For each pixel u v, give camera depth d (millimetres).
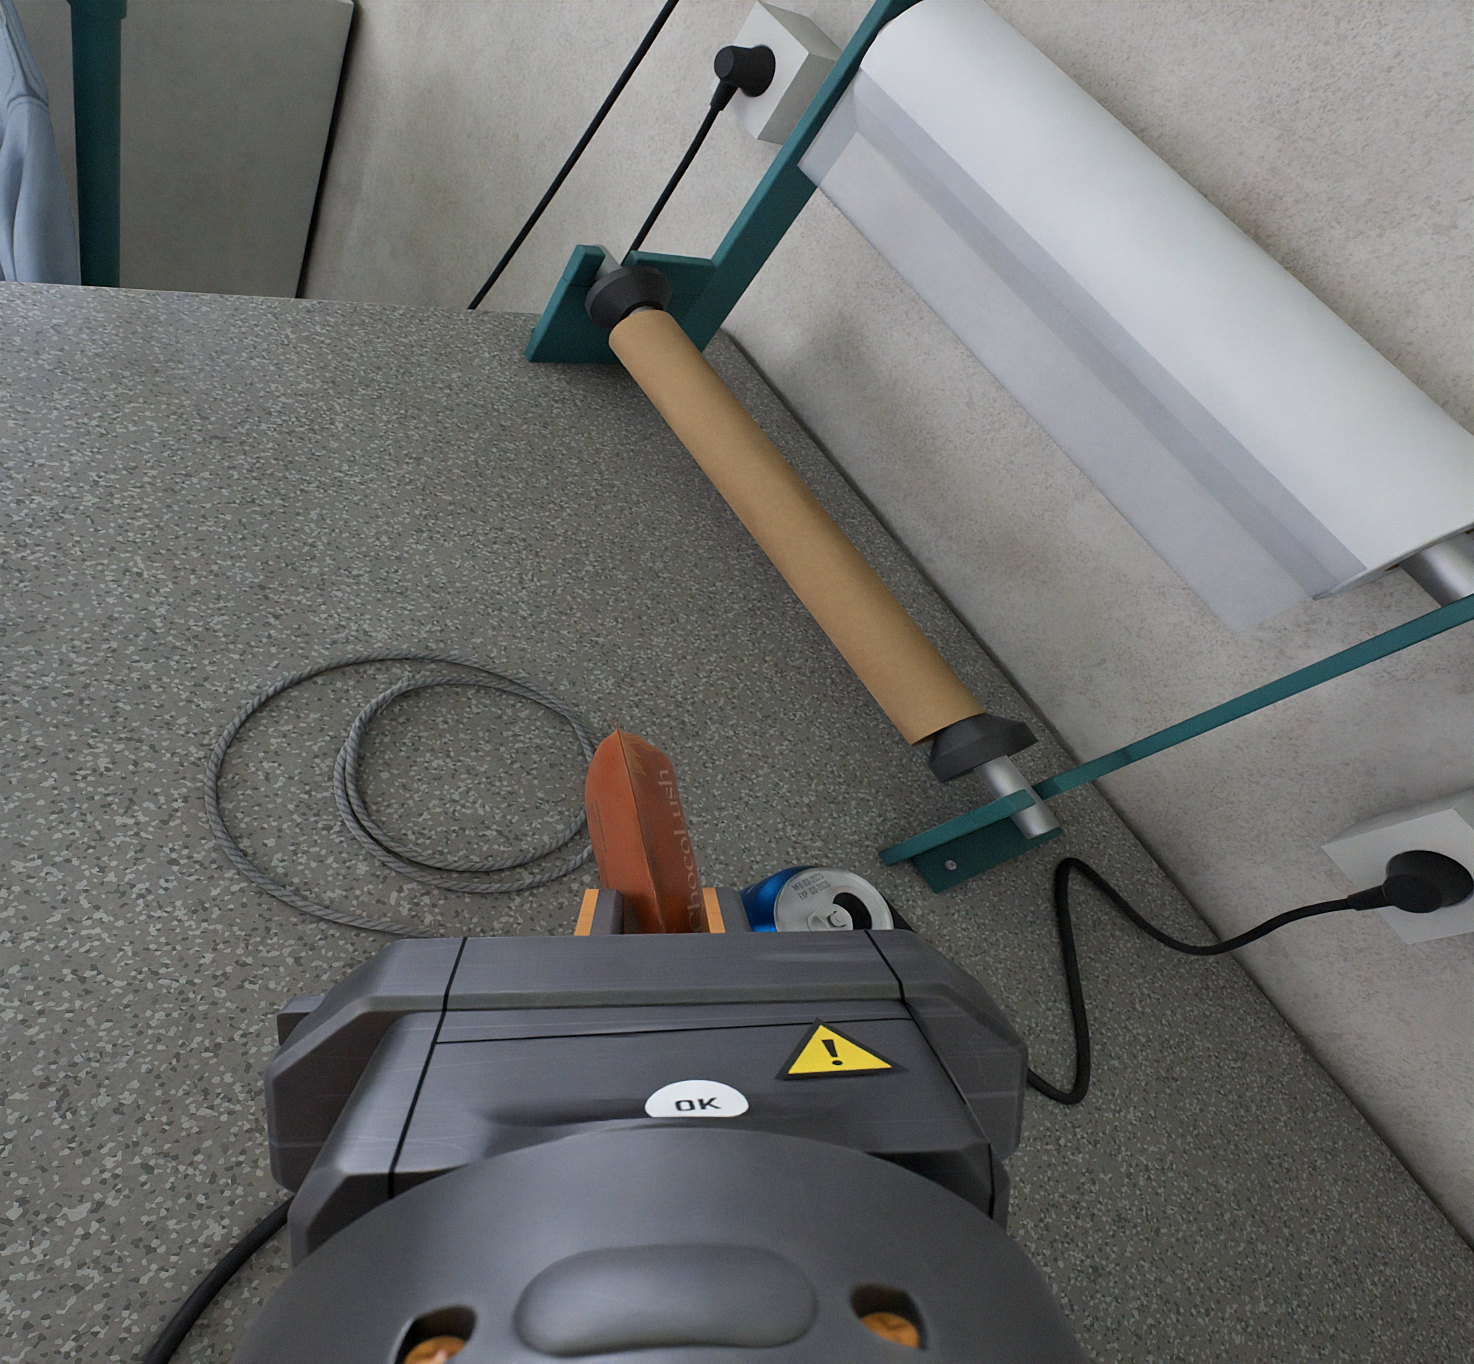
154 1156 351
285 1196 361
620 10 878
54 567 468
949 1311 80
